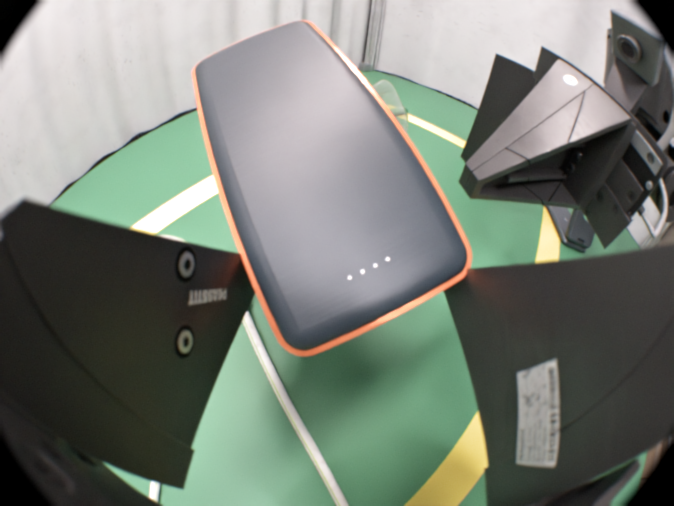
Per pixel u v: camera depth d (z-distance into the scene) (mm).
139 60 237
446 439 115
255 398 128
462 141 370
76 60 126
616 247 260
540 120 68
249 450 106
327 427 121
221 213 220
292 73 88
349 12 486
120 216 209
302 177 81
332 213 79
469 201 262
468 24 398
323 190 80
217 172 85
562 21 185
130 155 293
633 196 52
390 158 81
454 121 433
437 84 591
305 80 87
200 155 284
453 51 489
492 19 343
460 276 78
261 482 93
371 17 513
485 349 58
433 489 92
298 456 108
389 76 632
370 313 75
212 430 110
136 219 208
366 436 119
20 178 126
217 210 222
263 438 112
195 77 94
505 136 79
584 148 70
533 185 93
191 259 50
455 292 86
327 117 84
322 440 116
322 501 88
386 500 89
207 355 57
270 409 125
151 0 160
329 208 79
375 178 80
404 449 113
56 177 216
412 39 542
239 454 103
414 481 97
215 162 85
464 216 245
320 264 77
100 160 617
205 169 264
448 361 151
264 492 88
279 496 88
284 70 89
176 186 243
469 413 126
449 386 139
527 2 223
